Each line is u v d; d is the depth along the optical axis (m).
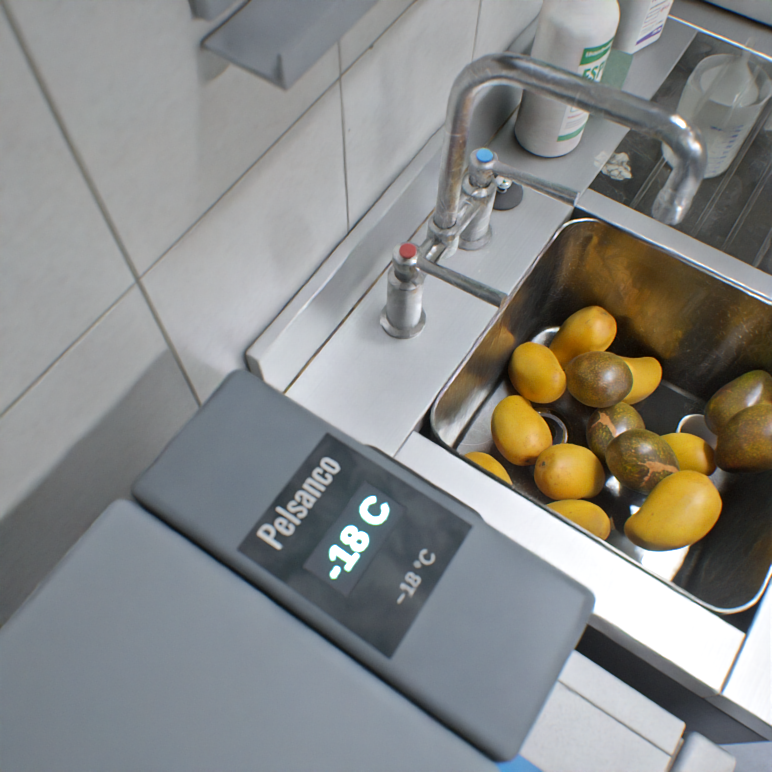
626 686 0.720
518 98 0.985
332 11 0.432
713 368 0.988
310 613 0.462
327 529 0.484
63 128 0.397
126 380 0.570
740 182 0.946
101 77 0.399
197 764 0.420
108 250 0.476
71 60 0.377
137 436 0.629
